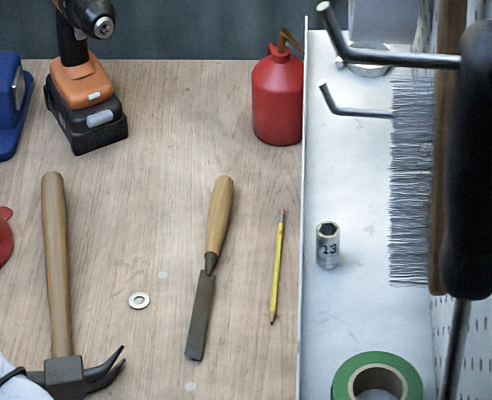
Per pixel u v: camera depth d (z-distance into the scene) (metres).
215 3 1.869
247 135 1.680
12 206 1.594
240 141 1.672
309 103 1.125
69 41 1.640
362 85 1.142
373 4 0.940
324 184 1.048
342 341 0.924
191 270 1.504
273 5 1.870
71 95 1.643
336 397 0.861
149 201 1.593
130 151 1.664
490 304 0.616
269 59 1.633
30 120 1.718
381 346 0.919
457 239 0.490
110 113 1.647
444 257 0.505
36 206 1.593
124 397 1.368
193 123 1.702
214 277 1.480
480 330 0.653
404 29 0.956
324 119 1.109
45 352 1.418
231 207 1.565
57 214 1.536
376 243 0.996
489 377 0.616
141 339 1.428
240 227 1.554
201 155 1.654
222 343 1.420
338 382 0.870
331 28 0.452
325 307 0.949
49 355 1.414
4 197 1.607
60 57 1.676
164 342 1.424
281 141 1.655
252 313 1.451
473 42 0.450
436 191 0.700
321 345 0.922
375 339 0.924
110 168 1.641
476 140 0.459
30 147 1.677
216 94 1.746
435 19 0.926
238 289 1.479
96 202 1.595
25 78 1.761
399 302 0.950
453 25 0.647
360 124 1.102
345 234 1.004
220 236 1.516
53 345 1.395
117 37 1.912
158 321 1.447
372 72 1.146
